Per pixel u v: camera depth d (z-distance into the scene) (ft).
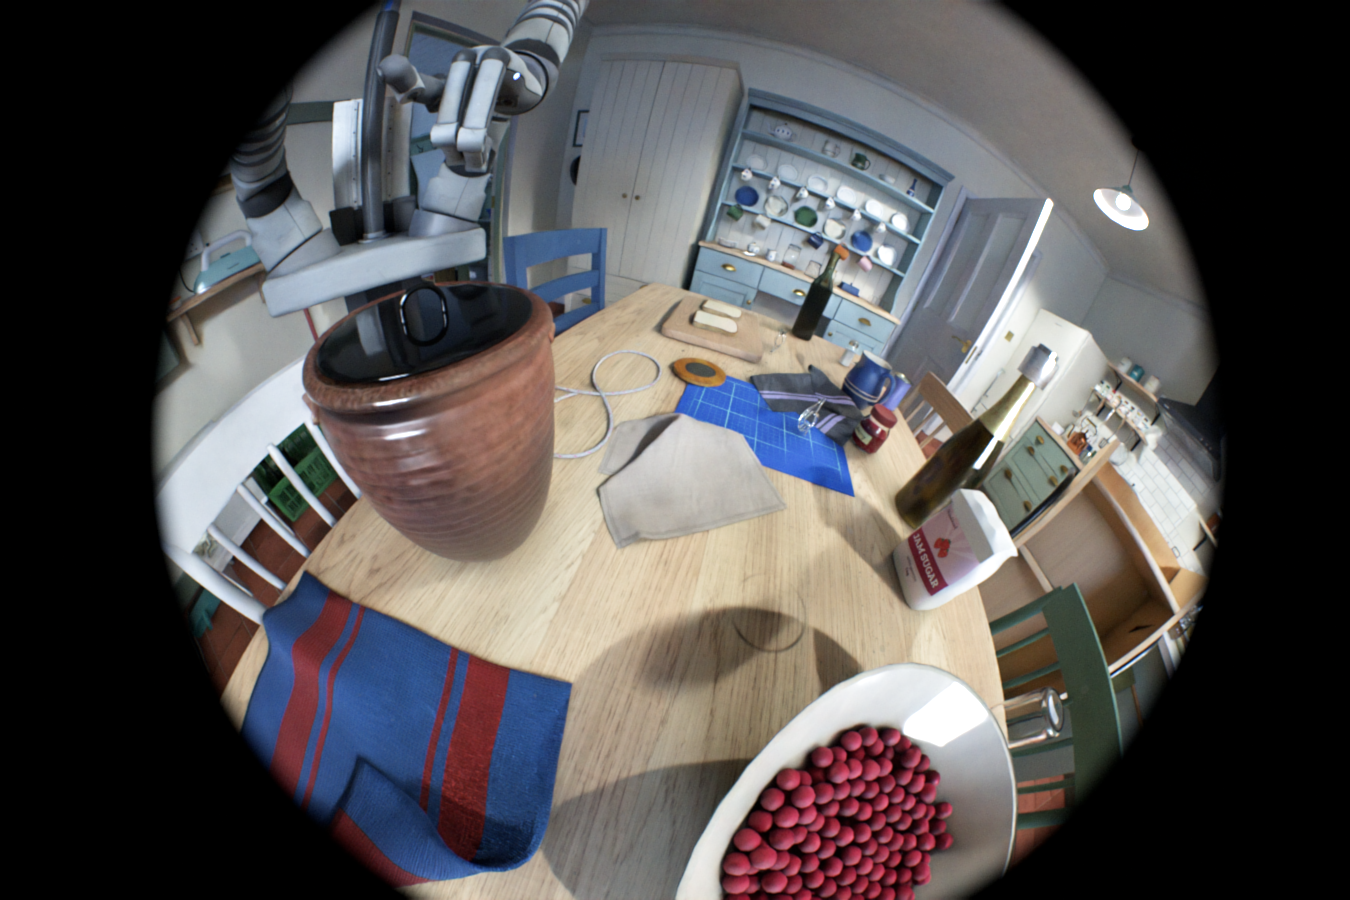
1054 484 4.021
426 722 0.360
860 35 1.990
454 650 0.521
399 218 1.463
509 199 5.050
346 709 0.260
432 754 0.310
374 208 1.107
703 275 6.194
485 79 0.248
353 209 1.084
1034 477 4.697
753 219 6.139
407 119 0.937
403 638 0.479
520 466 0.532
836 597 0.922
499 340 0.404
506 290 0.562
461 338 0.382
